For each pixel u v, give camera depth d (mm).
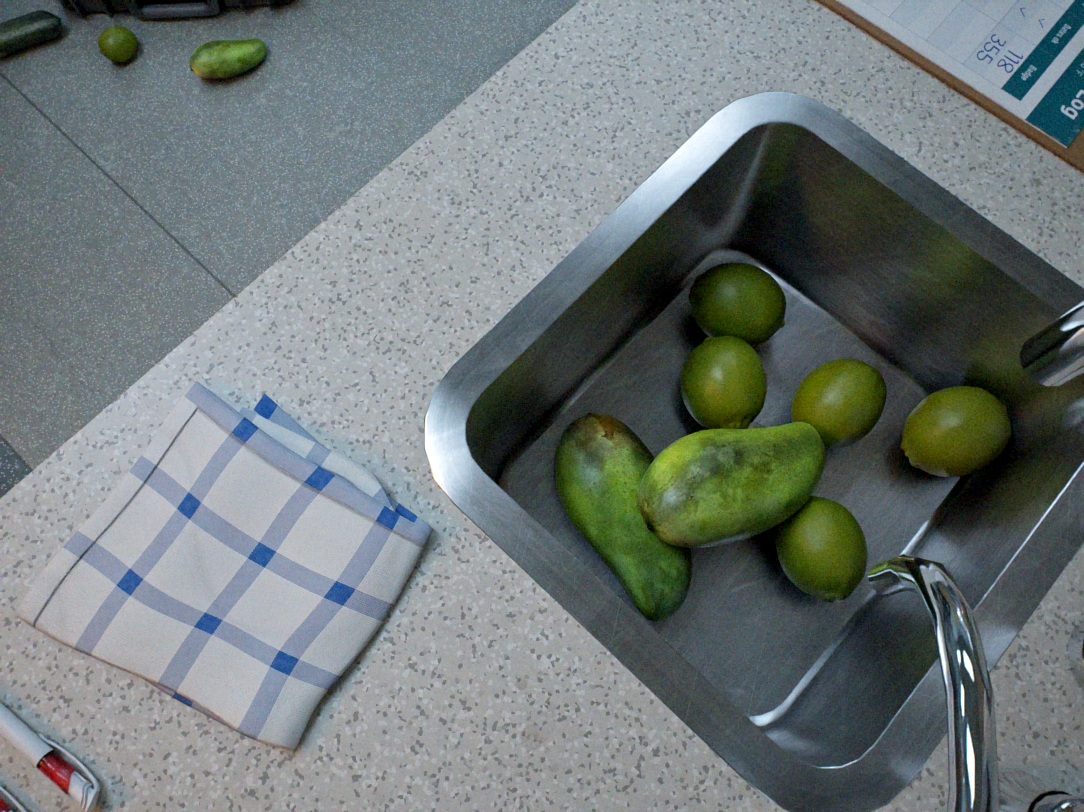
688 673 440
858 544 558
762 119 551
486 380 490
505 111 551
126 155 1594
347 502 453
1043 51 567
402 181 534
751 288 612
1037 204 534
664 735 431
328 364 493
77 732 428
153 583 439
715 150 543
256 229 1547
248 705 419
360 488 459
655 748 429
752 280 614
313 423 482
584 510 566
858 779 424
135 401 484
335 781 422
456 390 488
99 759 424
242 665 428
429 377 492
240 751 426
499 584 454
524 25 1704
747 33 574
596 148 543
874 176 539
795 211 614
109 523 454
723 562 607
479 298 508
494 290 510
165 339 1475
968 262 533
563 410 641
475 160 539
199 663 430
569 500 572
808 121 551
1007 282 522
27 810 416
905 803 422
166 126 1616
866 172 541
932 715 435
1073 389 537
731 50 570
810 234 620
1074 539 465
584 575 455
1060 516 469
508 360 494
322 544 447
